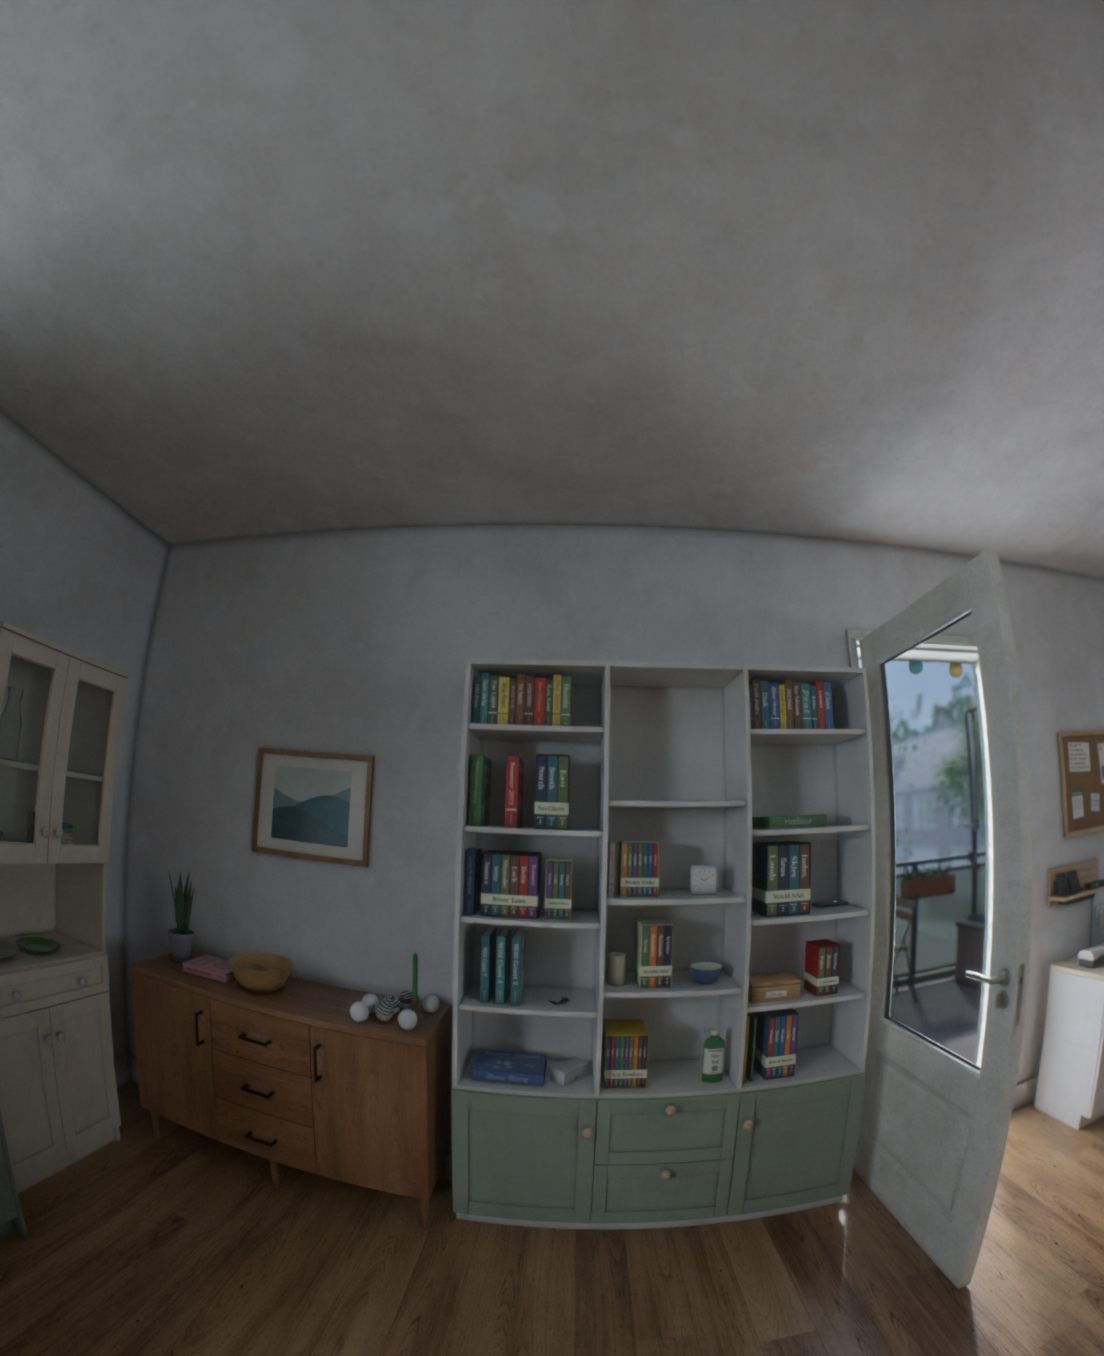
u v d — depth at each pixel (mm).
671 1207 1501
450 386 1607
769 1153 1529
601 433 1824
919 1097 1392
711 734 2190
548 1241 1470
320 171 874
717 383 1538
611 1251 1410
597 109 780
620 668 1993
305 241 1048
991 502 1874
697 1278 1230
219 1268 1010
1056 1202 974
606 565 2405
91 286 989
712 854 2084
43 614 1698
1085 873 1904
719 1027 1925
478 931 2058
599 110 782
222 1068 1597
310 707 2323
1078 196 614
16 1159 890
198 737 2317
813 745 2157
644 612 2350
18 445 1445
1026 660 2212
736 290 1194
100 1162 1246
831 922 1990
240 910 2131
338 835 2187
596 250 1124
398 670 2342
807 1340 861
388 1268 1237
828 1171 1486
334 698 2327
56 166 628
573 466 2022
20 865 1492
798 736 1952
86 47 418
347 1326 942
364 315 1306
